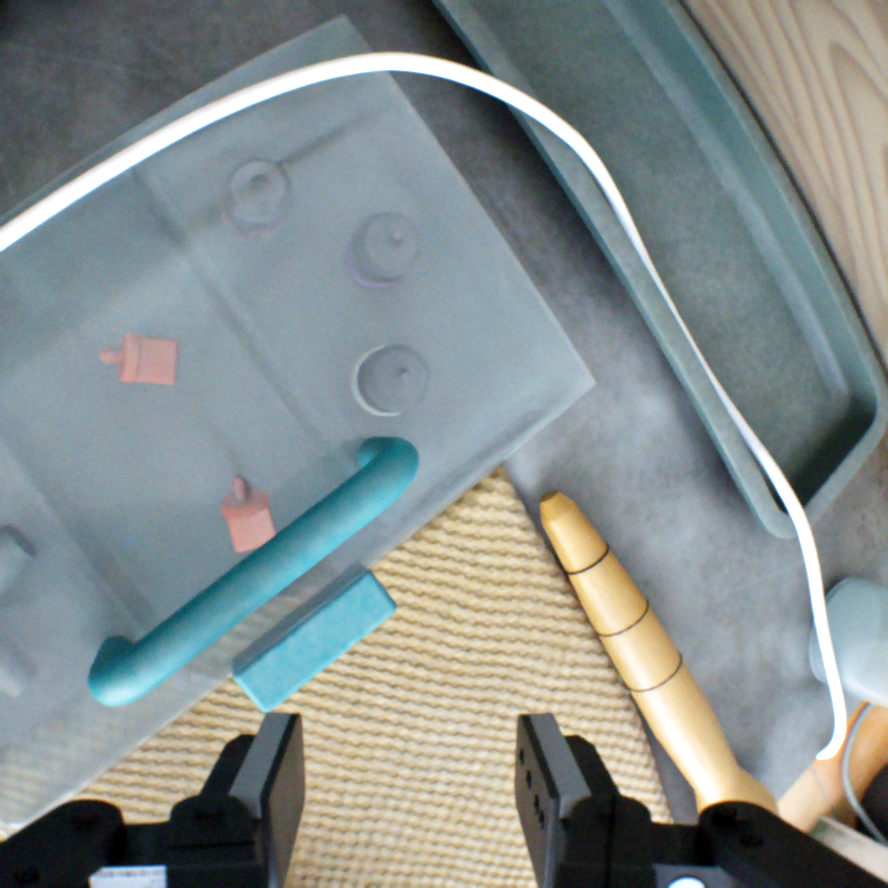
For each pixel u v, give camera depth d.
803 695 0.278
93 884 0.081
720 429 0.232
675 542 0.252
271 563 0.135
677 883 0.087
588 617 0.239
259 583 0.134
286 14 0.205
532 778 0.120
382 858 0.216
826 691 0.283
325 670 0.209
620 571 0.227
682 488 0.253
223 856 0.083
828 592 0.281
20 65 0.178
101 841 0.082
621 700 0.244
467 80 0.187
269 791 0.103
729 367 0.255
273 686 0.168
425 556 0.219
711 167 0.253
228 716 0.201
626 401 0.245
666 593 0.251
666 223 0.246
